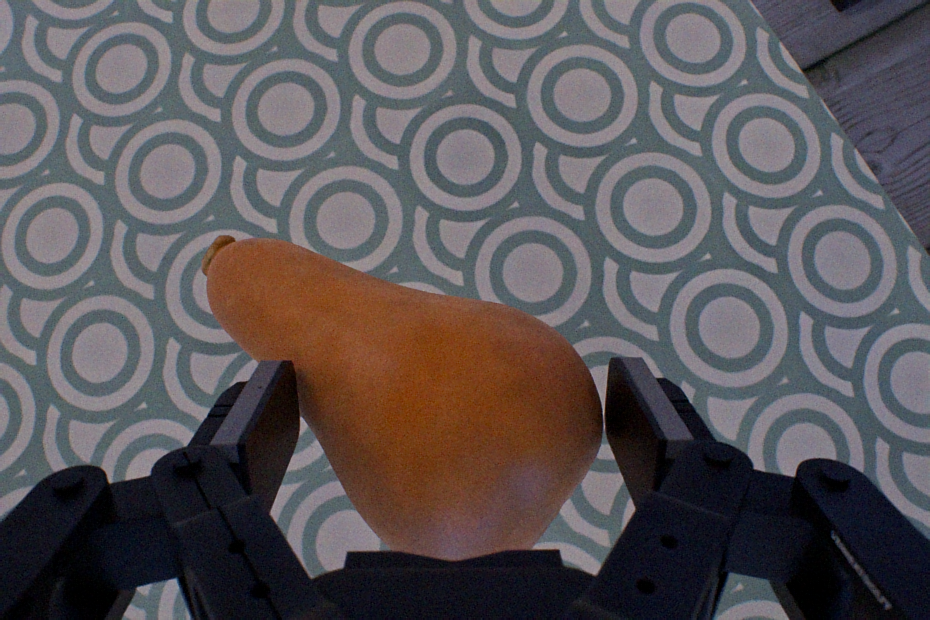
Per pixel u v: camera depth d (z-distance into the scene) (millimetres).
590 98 429
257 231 418
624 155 422
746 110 425
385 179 423
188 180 426
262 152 428
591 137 424
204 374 402
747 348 397
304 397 152
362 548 382
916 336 396
